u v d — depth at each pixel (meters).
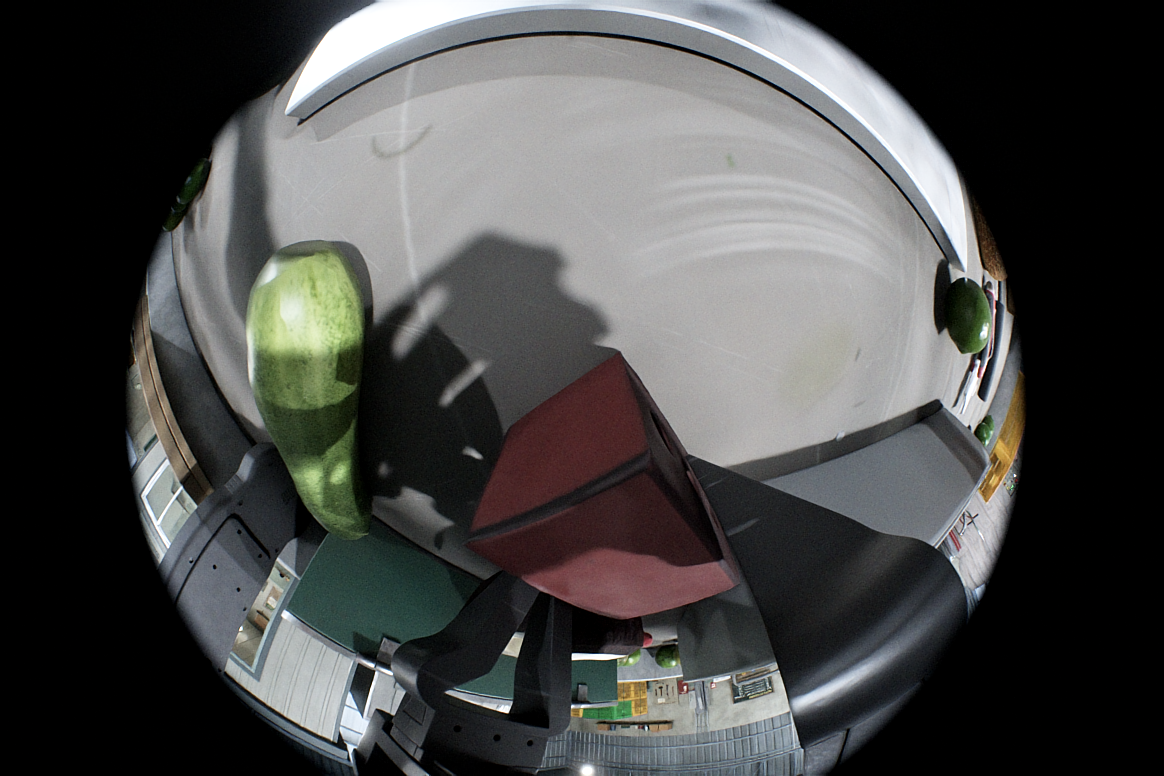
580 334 0.080
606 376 0.072
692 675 0.154
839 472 0.092
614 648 0.088
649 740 2.954
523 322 0.078
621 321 0.077
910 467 0.067
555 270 0.070
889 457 0.081
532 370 0.086
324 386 0.055
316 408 0.056
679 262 0.067
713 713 2.809
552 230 0.064
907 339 0.063
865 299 0.061
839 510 0.076
